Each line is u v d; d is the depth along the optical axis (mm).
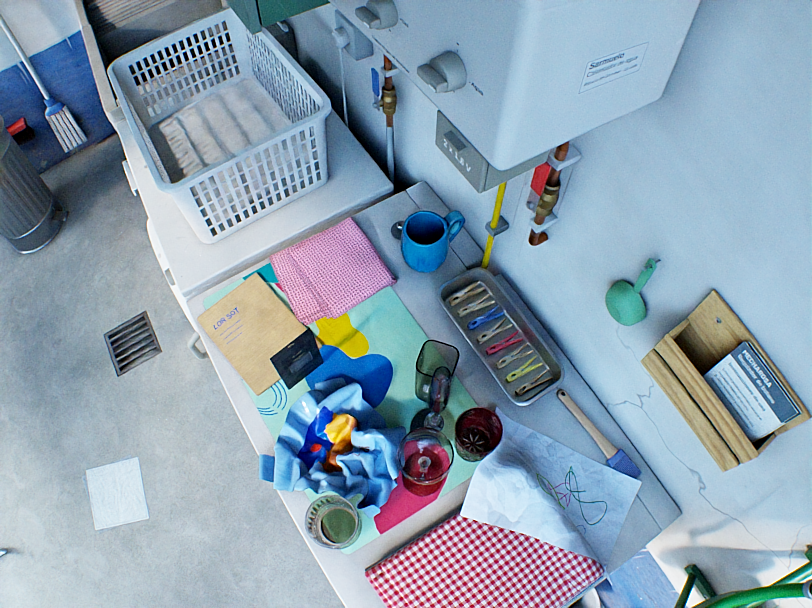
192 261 1092
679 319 664
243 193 1043
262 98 1312
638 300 704
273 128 1261
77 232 2152
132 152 1238
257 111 1290
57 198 2243
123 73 1118
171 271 1082
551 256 880
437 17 407
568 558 781
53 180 2296
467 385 970
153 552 1576
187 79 1377
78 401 1805
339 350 995
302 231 1136
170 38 1131
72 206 2219
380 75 1108
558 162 674
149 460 1720
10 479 1647
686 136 512
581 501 874
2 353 1879
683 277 621
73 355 1888
